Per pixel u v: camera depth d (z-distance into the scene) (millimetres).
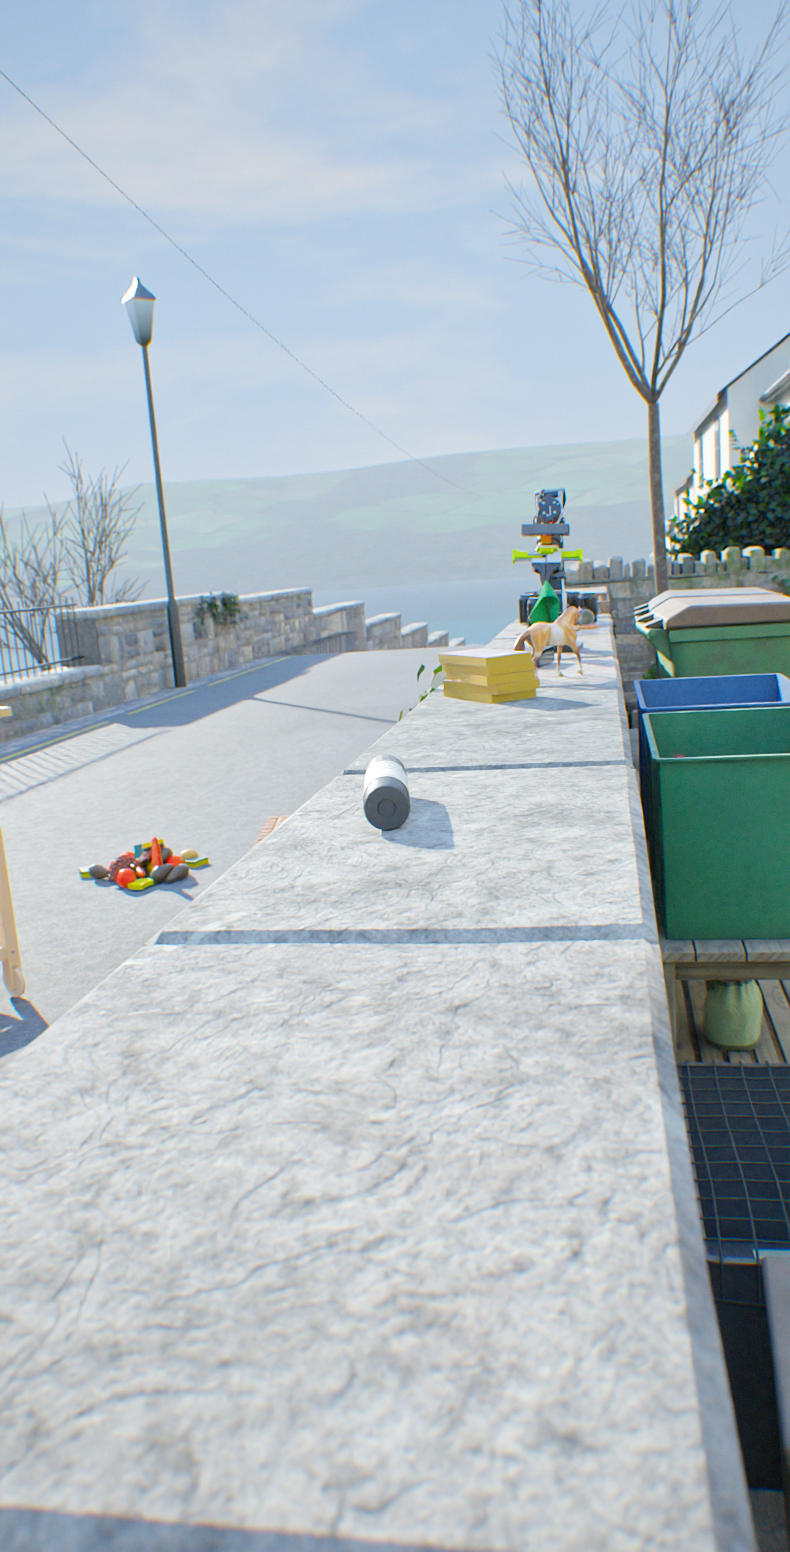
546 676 2525
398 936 871
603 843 1076
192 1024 716
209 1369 404
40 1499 353
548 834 1124
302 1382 393
